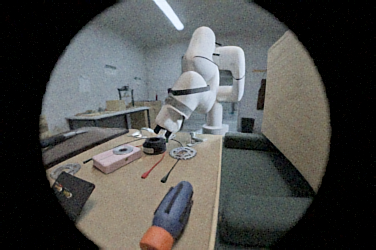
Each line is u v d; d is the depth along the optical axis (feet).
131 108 8.059
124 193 0.625
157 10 6.418
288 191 0.523
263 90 9.915
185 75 0.988
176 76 11.842
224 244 0.336
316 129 0.382
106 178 0.742
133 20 7.230
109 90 8.380
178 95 0.964
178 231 0.374
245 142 0.974
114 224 0.449
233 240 0.322
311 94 0.410
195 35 1.213
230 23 7.908
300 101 0.491
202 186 0.677
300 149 0.480
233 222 0.311
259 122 10.844
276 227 0.278
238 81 1.614
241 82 1.637
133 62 10.443
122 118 9.803
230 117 18.917
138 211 0.520
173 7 6.222
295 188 0.534
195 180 0.728
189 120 17.266
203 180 0.727
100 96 7.733
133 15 6.657
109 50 7.926
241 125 10.502
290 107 0.579
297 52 0.475
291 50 0.529
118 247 0.358
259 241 0.299
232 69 1.495
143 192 0.637
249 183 0.607
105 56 7.699
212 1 5.637
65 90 5.585
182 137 1.488
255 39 9.205
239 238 0.314
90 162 0.928
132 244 0.377
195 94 0.997
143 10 6.273
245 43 9.510
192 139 1.298
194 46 1.116
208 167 0.858
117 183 0.701
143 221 0.473
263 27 7.906
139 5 5.730
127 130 1.706
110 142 1.364
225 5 5.914
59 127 5.458
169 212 0.397
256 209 0.334
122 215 0.495
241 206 0.350
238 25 8.093
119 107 6.895
